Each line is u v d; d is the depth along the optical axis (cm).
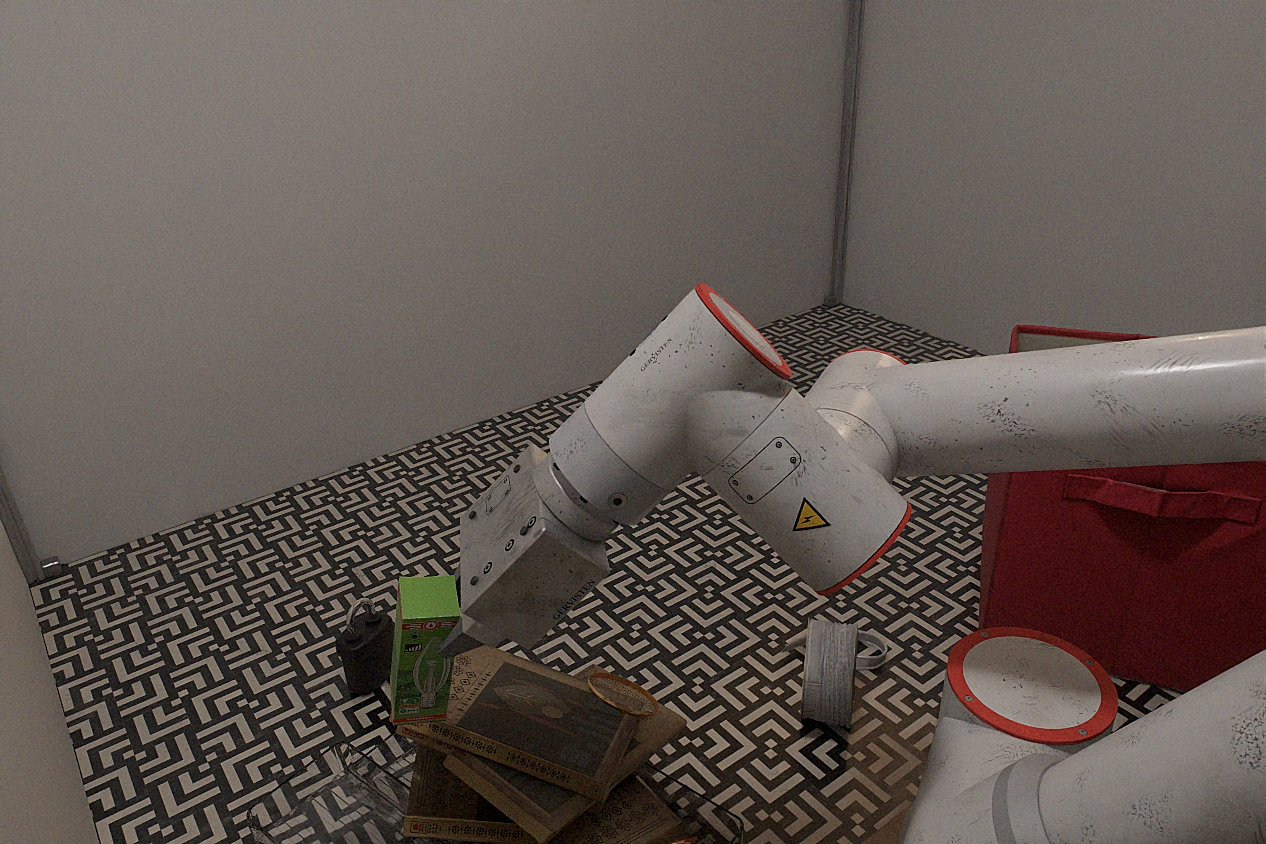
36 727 69.9
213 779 90.7
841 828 83.7
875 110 176.0
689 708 97.0
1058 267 155.9
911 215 176.6
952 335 177.5
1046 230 155.7
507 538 58.1
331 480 139.6
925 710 95.8
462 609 57.3
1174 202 138.1
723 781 88.6
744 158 169.0
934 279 176.9
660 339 55.2
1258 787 44.1
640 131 153.2
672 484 57.4
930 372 60.5
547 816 67.3
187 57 110.5
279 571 120.0
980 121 159.3
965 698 66.8
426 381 145.7
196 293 120.5
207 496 131.1
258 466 134.0
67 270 110.9
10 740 54.7
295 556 122.8
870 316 190.3
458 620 61.4
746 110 165.3
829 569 54.5
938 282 176.3
